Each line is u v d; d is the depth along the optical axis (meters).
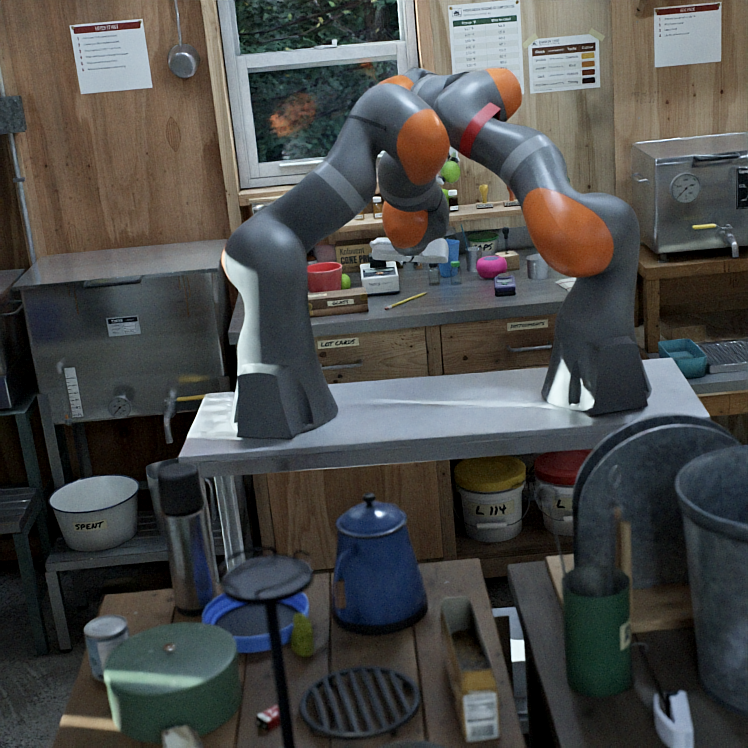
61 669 3.428
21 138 3.686
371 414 2.721
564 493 3.518
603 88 3.777
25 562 3.411
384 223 2.978
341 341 3.287
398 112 2.601
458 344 3.306
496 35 3.709
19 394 3.612
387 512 2.022
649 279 3.502
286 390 2.622
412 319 3.246
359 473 3.414
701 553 1.745
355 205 2.614
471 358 3.321
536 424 2.583
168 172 3.796
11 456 4.074
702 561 1.748
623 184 3.775
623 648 1.846
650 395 2.684
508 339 3.308
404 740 1.753
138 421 4.055
